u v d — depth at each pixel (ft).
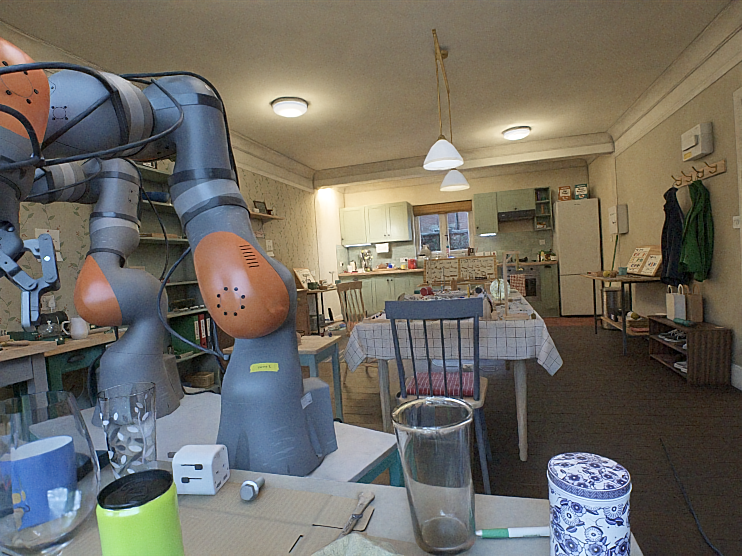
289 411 2.566
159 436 3.282
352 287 12.541
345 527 1.523
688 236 10.076
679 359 10.626
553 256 20.502
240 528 1.575
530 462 6.557
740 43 8.121
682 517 4.854
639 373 10.651
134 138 2.109
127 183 3.988
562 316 20.865
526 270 20.790
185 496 1.830
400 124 14.350
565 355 13.101
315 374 6.016
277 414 2.511
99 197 3.899
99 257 3.650
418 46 9.074
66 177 3.470
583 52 9.723
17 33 7.196
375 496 1.764
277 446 2.469
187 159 2.491
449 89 10.705
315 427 2.761
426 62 9.860
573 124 15.458
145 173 9.737
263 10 7.381
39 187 3.329
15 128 1.386
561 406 8.829
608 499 1.114
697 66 9.861
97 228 3.792
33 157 1.432
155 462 1.956
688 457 6.239
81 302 3.475
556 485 1.206
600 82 11.579
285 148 16.304
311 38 8.456
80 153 1.949
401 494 1.766
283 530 1.550
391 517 1.607
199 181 2.496
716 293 9.794
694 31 8.859
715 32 8.700
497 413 8.730
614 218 16.246
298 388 2.672
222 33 8.009
